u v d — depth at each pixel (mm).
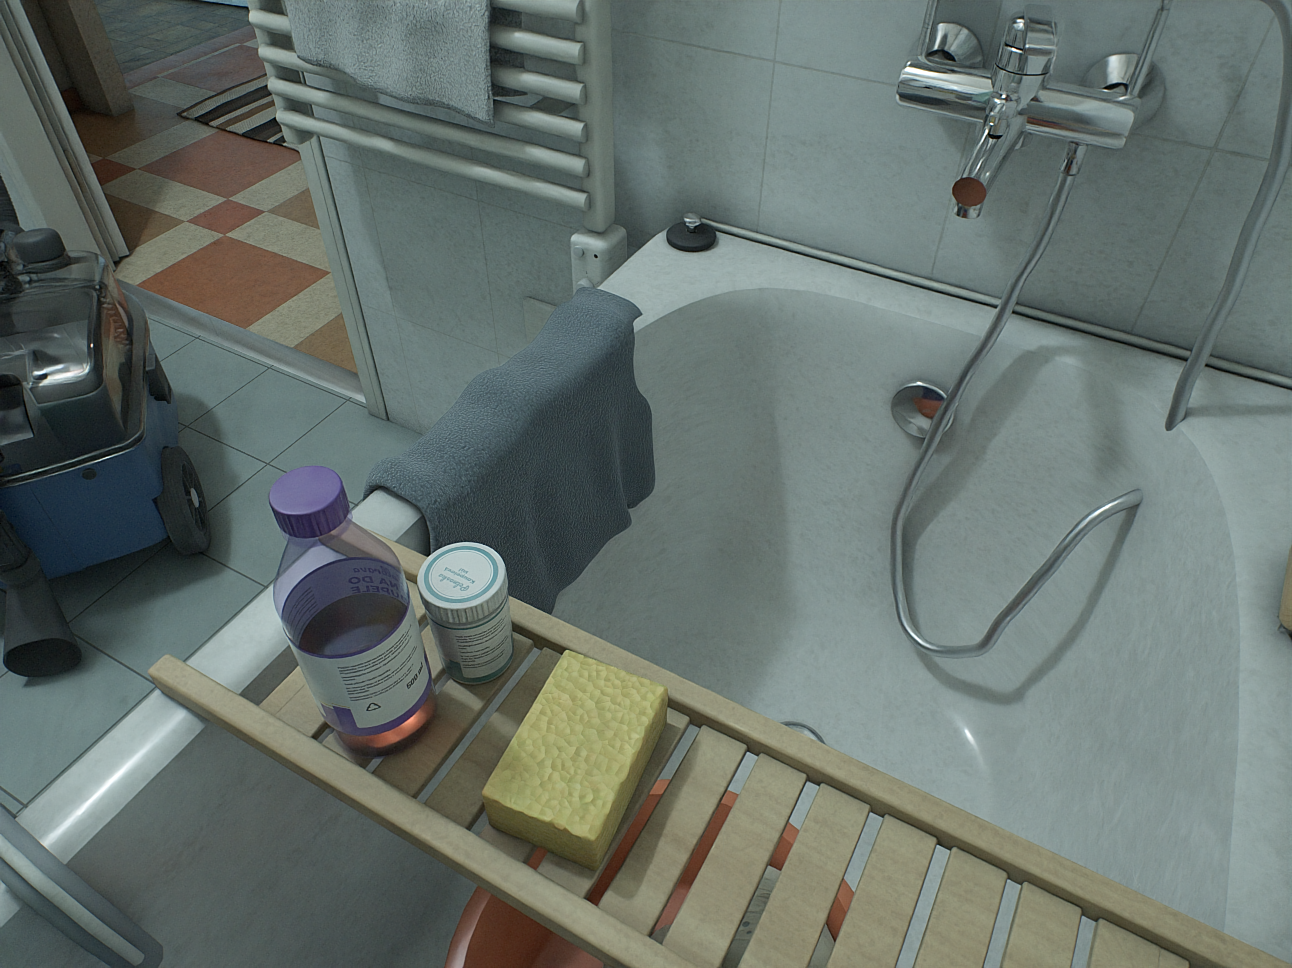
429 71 996
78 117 2613
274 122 2583
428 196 1263
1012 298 847
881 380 981
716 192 1032
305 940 757
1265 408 822
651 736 544
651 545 1088
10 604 1229
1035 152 840
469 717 581
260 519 1488
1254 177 767
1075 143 747
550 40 923
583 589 1011
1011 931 491
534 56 1041
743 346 1004
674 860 516
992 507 989
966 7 795
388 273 1408
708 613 1144
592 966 860
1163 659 765
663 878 509
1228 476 760
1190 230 815
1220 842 552
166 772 576
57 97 1815
